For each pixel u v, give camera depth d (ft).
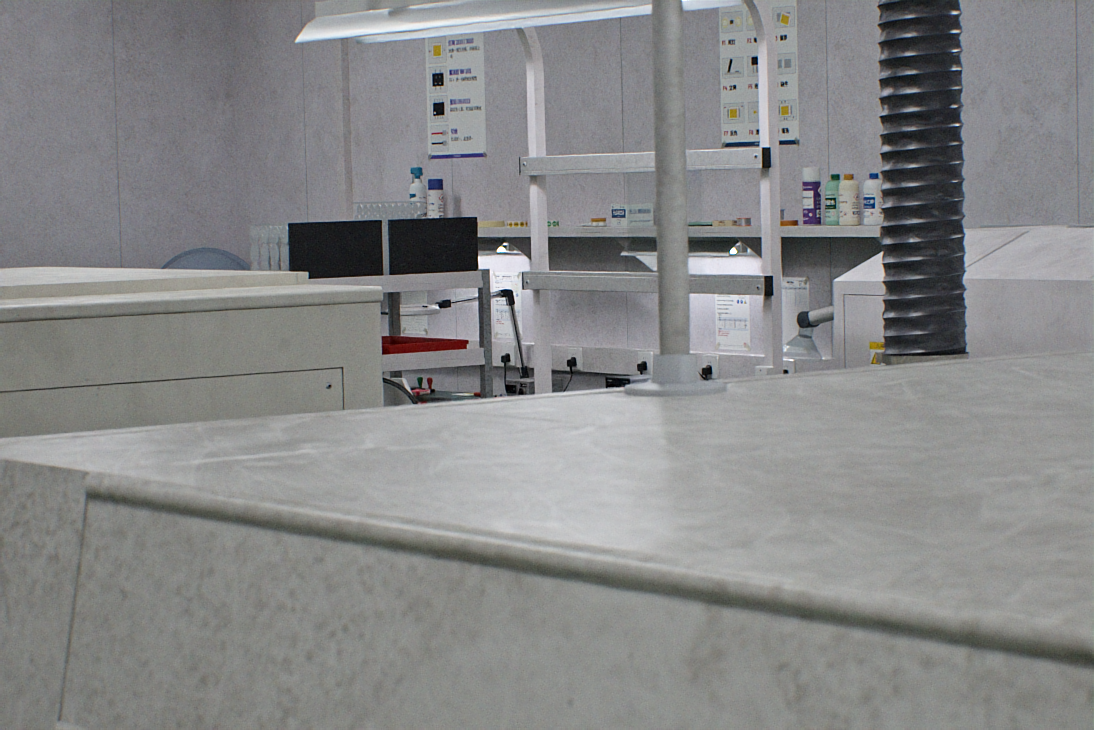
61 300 10.609
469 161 36.681
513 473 3.769
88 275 12.080
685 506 3.336
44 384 10.364
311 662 3.413
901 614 2.581
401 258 22.596
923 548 2.906
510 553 3.086
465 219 22.971
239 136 41.518
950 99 13.700
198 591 3.656
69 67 39.894
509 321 36.159
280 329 10.985
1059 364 5.638
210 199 41.402
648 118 33.558
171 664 3.690
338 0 18.084
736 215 32.338
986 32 28.905
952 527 3.073
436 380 37.633
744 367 32.189
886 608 2.599
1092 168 27.833
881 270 18.280
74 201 40.027
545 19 16.766
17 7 39.358
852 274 18.410
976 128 29.107
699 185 32.852
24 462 4.115
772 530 3.087
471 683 3.137
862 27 30.418
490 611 3.125
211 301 10.788
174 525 3.729
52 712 3.947
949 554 2.855
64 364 10.411
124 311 10.558
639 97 33.674
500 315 36.315
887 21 13.706
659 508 3.322
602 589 2.966
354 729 3.318
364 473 3.819
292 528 3.476
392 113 38.109
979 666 2.510
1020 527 3.058
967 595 2.574
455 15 16.785
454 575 3.190
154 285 11.323
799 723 2.693
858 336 18.260
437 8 17.027
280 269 22.569
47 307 10.360
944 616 2.537
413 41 37.582
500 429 4.457
